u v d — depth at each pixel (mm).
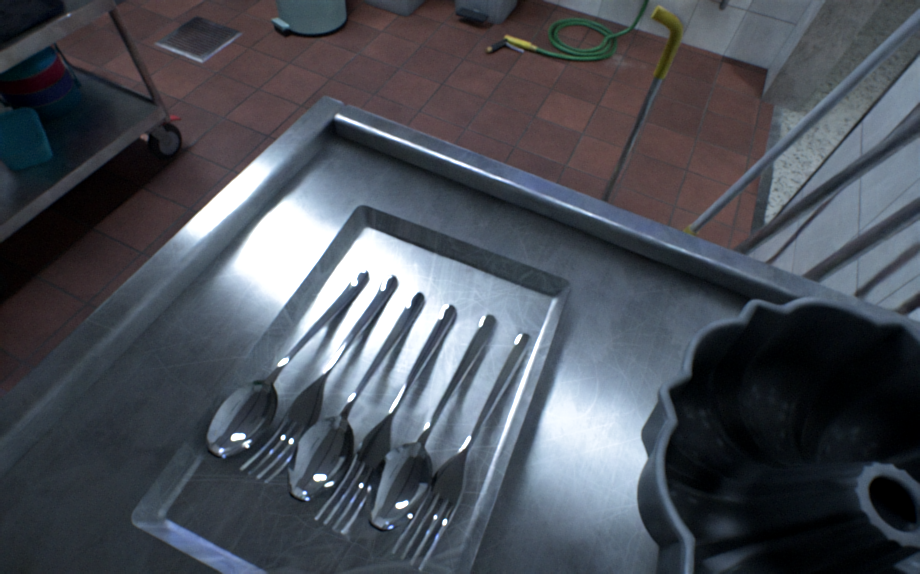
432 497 351
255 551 326
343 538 334
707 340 331
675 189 1787
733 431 386
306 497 335
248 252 458
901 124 907
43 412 352
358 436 371
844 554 283
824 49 1880
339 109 542
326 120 530
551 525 347
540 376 408
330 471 350
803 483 308
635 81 2133
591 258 478
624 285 463
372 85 2010
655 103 2057
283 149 500
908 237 747
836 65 2297
